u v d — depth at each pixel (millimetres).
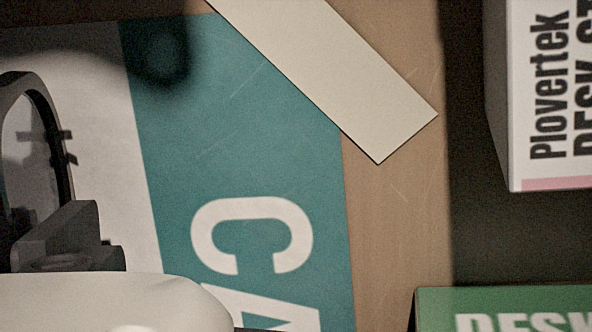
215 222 213
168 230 215
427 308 207
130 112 203
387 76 193
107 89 201
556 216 204
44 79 201
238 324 226
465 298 209
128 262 220
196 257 218
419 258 213
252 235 214
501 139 164
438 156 201
